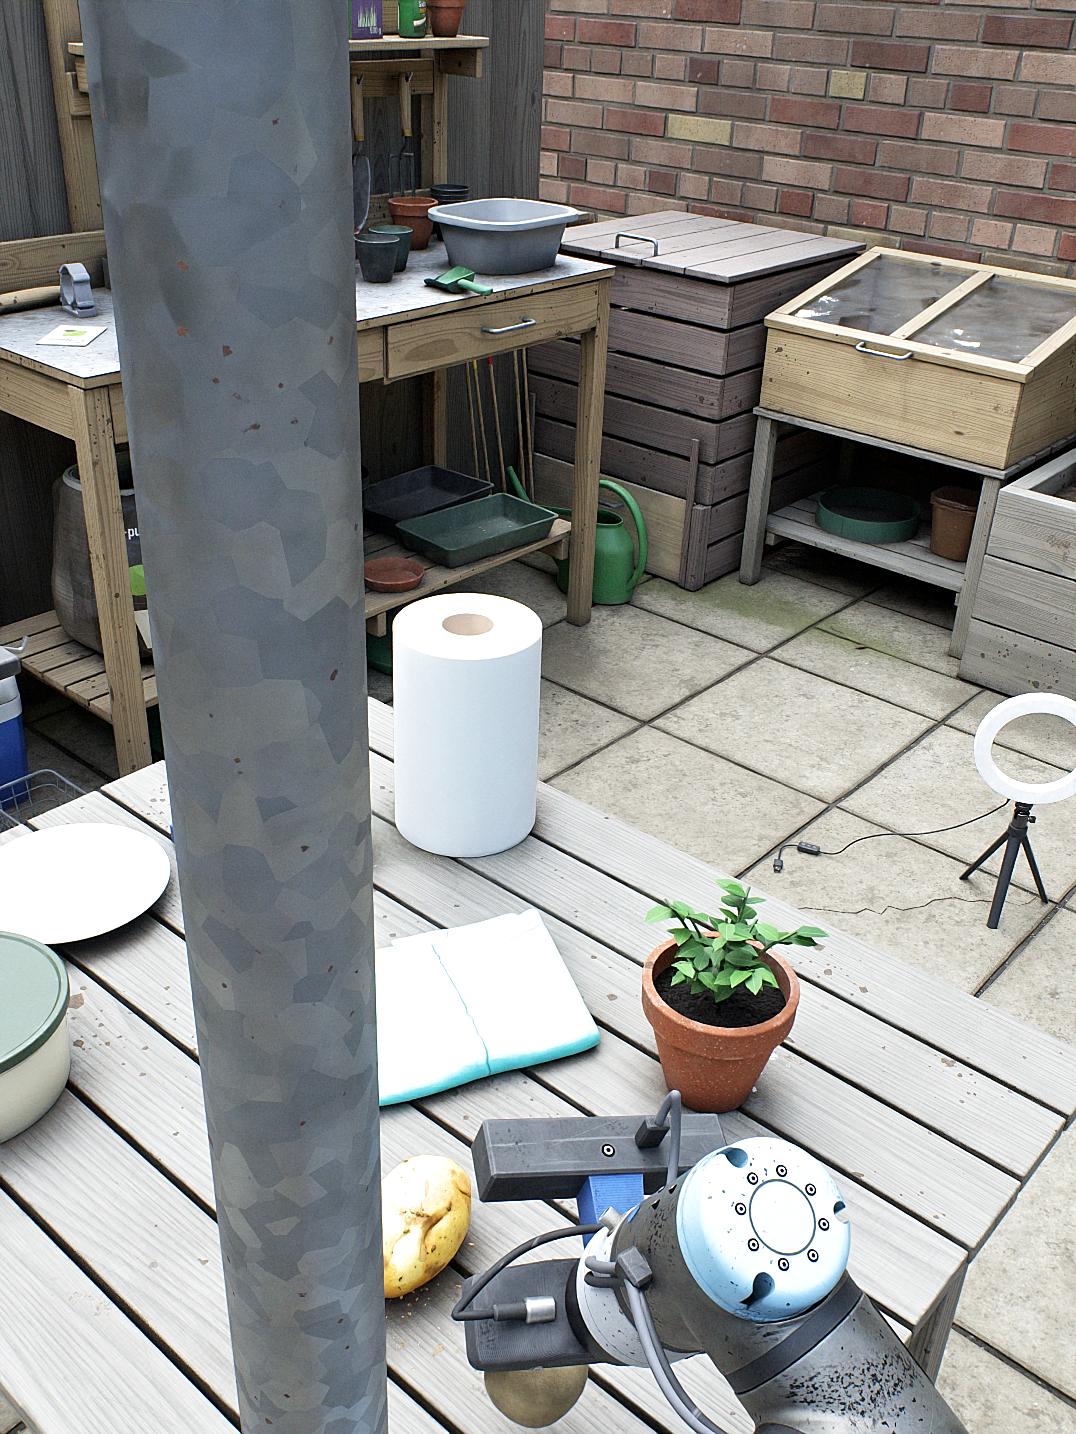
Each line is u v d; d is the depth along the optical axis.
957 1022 1.068
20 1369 0.783
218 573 0.242
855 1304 0.513
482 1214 0.890
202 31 0.199
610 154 4.030
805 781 2.746
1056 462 3.110
